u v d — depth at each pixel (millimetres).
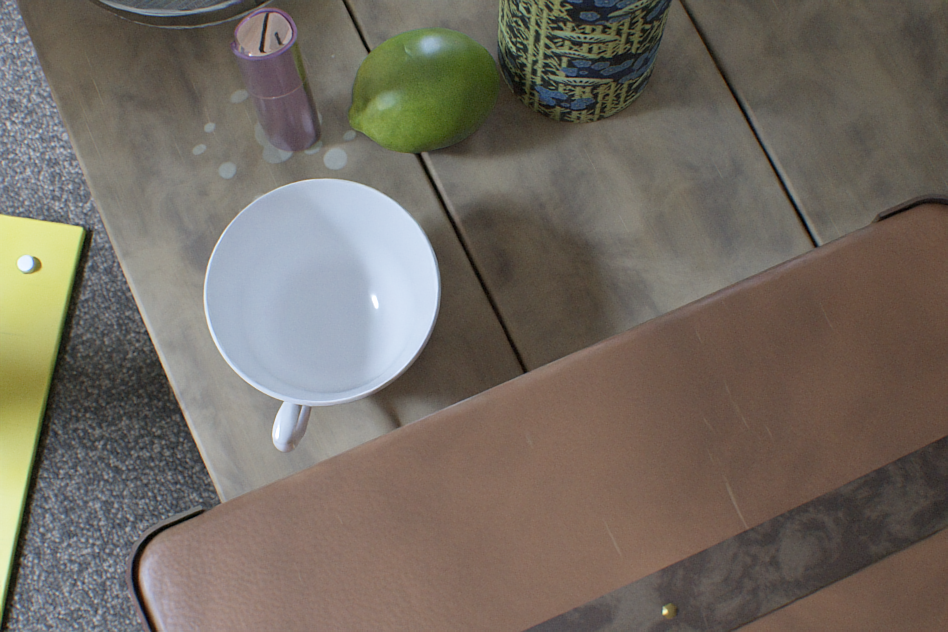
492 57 733
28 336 1583
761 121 760
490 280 741
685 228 747
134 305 1604
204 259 743
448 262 743
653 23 672
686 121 760
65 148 1645
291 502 565
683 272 742
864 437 571
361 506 565
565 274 742
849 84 765
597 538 562
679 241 746
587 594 557
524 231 747
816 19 774
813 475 567
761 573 557
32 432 1560
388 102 708
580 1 627
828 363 577
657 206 750
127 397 1581
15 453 1554
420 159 770
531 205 750
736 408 573
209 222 748
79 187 1635
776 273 586
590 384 575
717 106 762
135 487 1559
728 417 572
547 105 746
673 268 742
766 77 766
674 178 753
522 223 748
